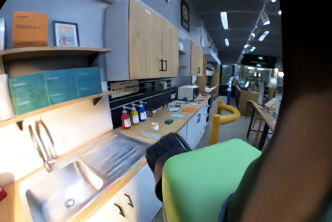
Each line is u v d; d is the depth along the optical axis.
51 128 0.654
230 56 8.745
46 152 0.621
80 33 0.712
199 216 0.083
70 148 0.804
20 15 0.239
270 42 4.537
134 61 0.916
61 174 0.609
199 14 3.253
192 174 0.132
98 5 0.749
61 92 0.581
